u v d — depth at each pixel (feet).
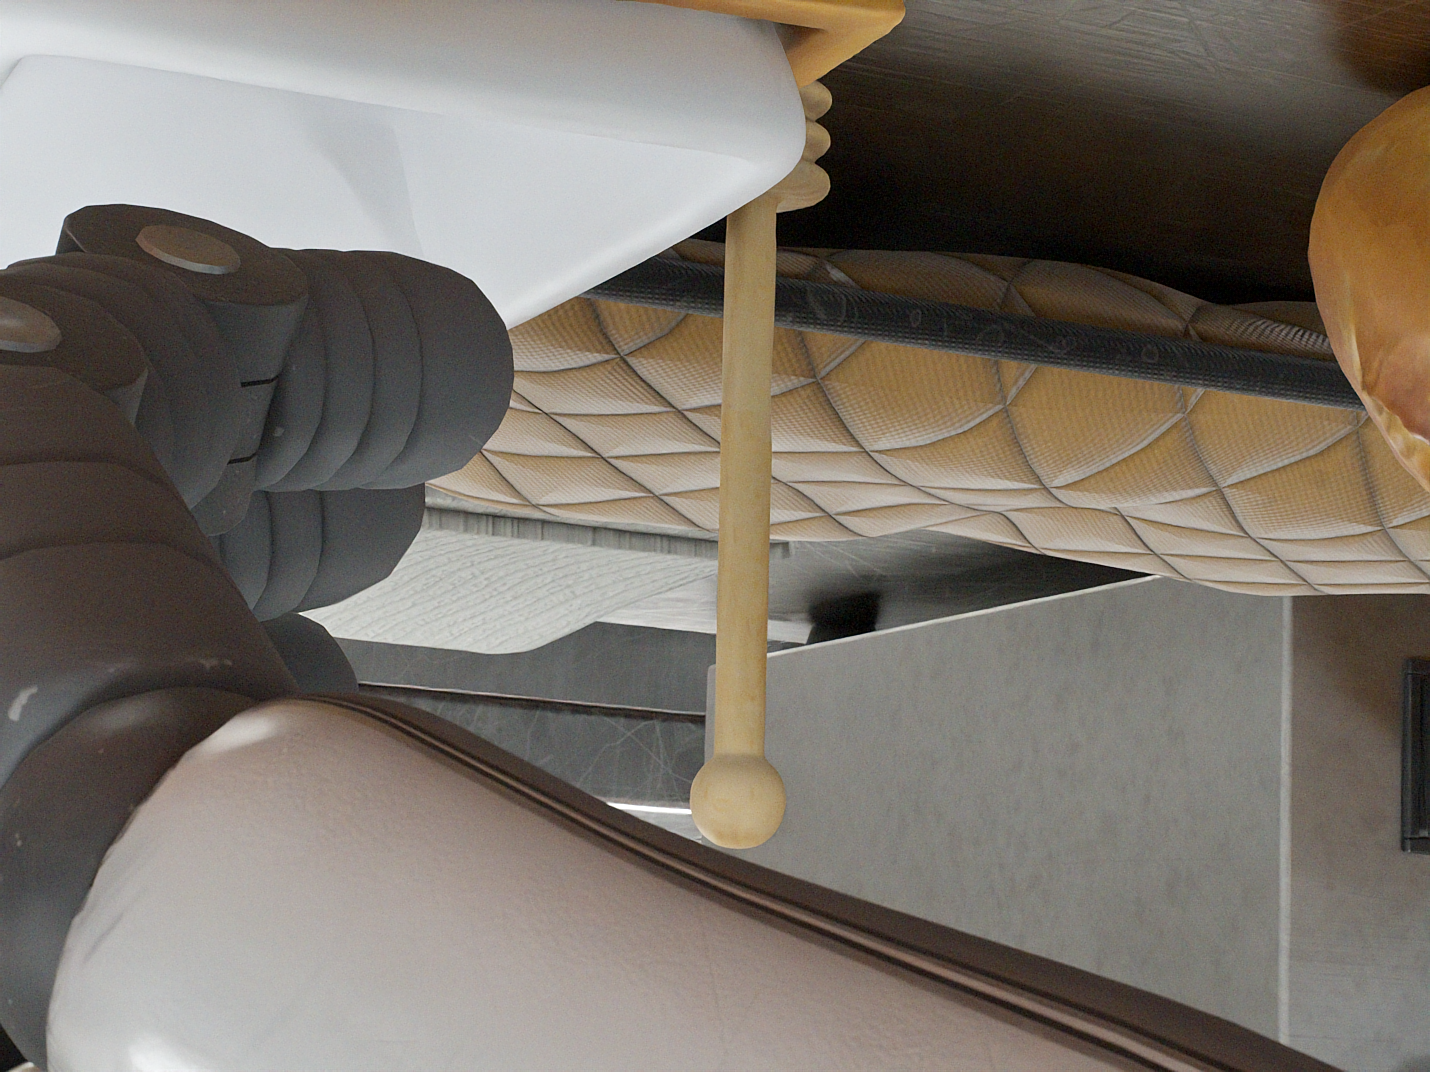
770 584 3.248
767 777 1.480
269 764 0.556
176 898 0.544
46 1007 0.571
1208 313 1.933
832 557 3.076
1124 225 1.903
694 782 1.489
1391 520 2.000
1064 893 2.897
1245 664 2.704
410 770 0.557
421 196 1.460
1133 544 2.121
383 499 0.952
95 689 0.597
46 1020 0.563
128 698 0.594
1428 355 1.534
